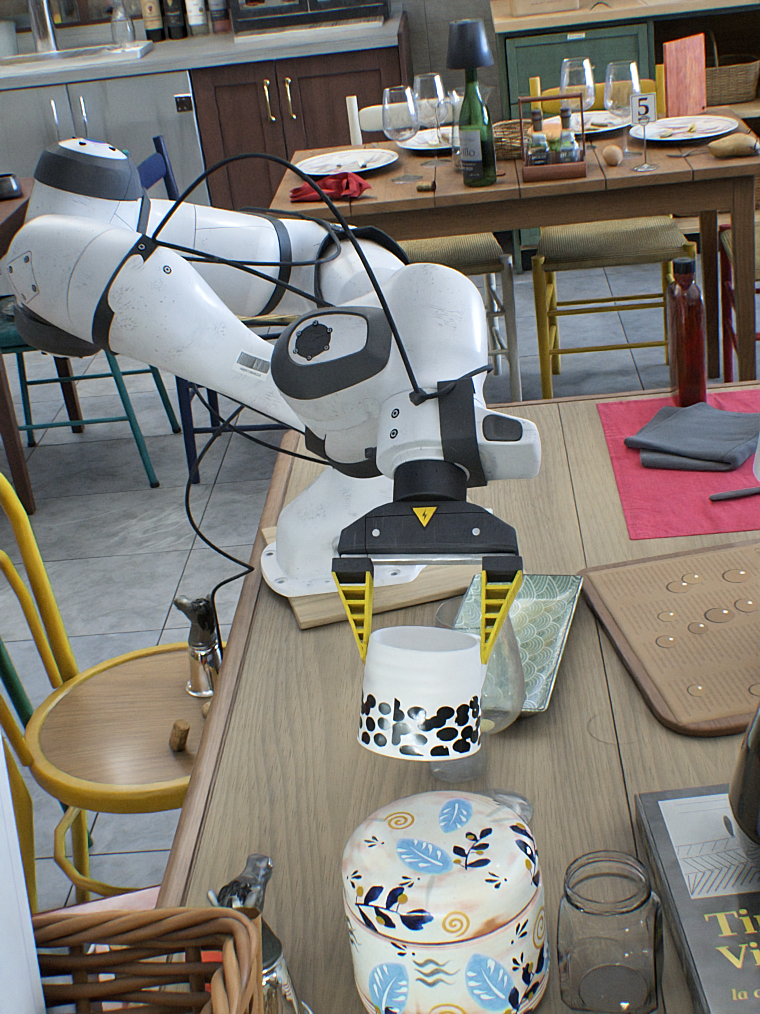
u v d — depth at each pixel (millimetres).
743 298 3660
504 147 3780
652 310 4999
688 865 1205
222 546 3712
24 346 3980
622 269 5465
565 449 2086
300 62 5288
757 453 1052
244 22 5587
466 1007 1071
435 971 1058
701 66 4014
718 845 1223
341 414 1245
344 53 5269
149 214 1546
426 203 3546
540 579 1695
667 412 2118
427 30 5824
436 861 1074
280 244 1633
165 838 2645
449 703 1095
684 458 1979
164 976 544
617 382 4427
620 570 1712
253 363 1387
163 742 2067
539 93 4226
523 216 3600
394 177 3772
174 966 539
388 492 1738
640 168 3534
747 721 1411
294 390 1233
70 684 2239
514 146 3779
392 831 1112
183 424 4018
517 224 3609
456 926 1044
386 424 1195
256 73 5310
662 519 1842
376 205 3553
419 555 1169
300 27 5509
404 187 3658
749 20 5743
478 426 1177
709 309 4274
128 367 5082
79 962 541
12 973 502
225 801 1408
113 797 1967
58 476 4255
